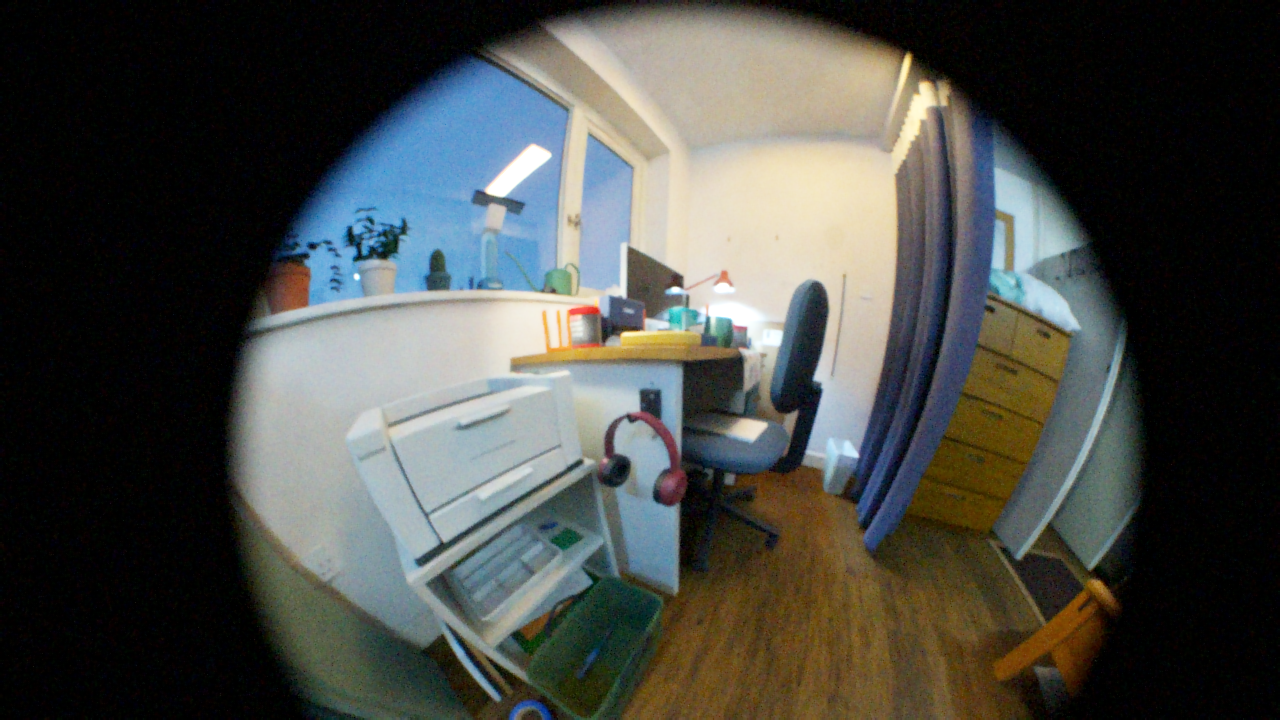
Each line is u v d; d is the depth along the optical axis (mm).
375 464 143
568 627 461
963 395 647
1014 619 353
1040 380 391
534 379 380
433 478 212
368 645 174
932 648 423
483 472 281
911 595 623
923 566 730
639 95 420
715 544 943
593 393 508
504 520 319
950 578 637
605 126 525
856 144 543
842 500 1217
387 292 236
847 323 1135
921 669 381
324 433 180
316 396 152
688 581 778
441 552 232
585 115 421
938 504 862
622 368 448
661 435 392
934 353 626
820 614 633
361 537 266
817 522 1056
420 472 195
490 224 385
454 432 231
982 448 662
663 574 688
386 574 318
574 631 482
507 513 328
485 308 468
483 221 371
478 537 277
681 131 739
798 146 693
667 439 398
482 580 414
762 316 1342
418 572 192
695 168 991
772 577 788
